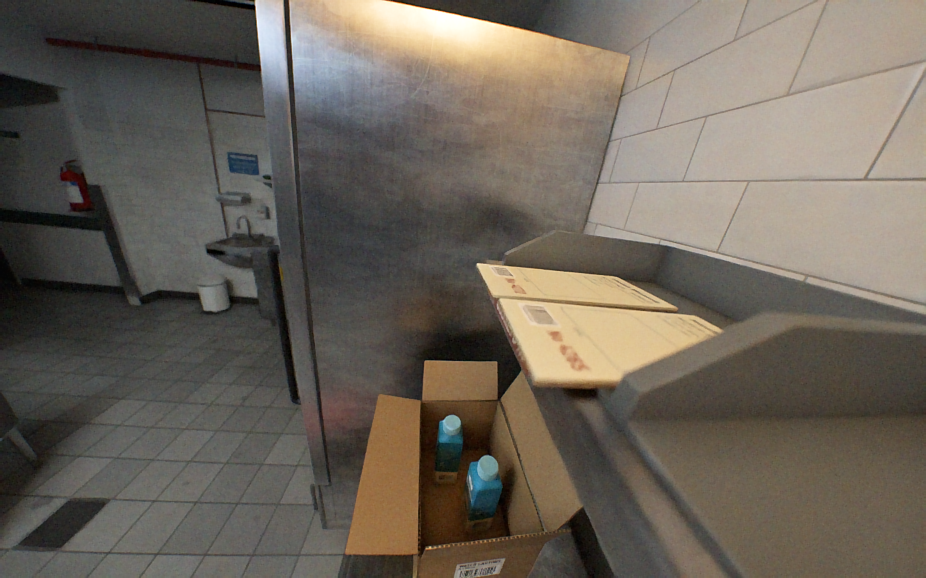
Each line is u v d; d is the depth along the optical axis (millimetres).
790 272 266
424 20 482
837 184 235
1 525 964
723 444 103
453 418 596
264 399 1784
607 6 638
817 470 94
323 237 618
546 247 320
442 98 534
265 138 2391
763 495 83
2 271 2638
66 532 987
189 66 2129
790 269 266
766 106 296
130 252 2499
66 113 1981
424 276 678
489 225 643
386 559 481
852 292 221
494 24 494
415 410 595
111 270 2694
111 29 1676
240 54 1920
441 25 488
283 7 456
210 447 1418
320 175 567
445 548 305
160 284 2802
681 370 103
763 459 97
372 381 789
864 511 80
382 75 510
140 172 2385
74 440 1321
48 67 1788
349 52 490
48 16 1553
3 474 1121
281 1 452
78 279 2693
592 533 495
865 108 219
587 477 104
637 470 92
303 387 775
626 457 97
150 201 2487
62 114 2151
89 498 1105
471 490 505
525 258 323
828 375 112
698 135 382
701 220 369
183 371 1903
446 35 494
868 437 114
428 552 314
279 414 1691
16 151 2208
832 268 235
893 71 203
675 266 322
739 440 105
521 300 215
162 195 2478
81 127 2028
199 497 1189
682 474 88
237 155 2413
